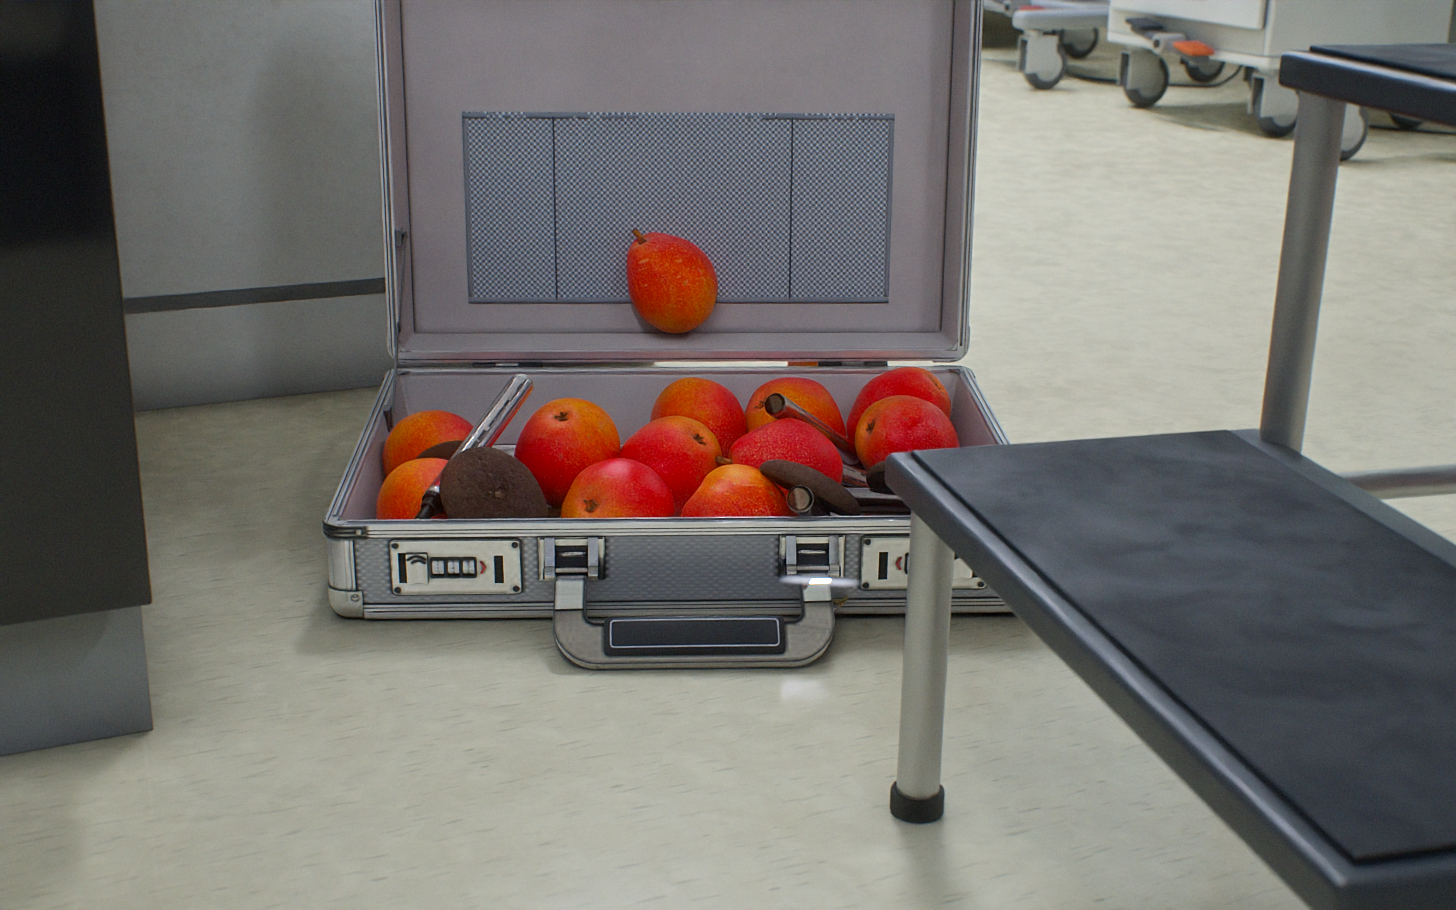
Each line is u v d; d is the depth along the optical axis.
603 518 1.125
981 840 0.904
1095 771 0.974
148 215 1.492
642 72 1.396
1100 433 1.534
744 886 0.860
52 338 0.846
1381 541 0.770
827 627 1.093
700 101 1.405
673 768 0.967
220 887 0.850
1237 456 0.874
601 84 1.397
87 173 0.830
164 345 1.530
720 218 1.431
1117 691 0.649
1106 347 1.798
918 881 0.867
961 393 1.406
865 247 1.444
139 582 0.900
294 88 1.510
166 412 1.538
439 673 1.071
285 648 1.099
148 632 1.117
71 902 0.836
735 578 1.140
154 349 1.528
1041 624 0.711
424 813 0.918
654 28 1.387
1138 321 1.900
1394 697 0.628
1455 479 0.941
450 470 1.139
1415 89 0.765
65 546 0.879
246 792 0.934
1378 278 2.114
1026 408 1.598
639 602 1.141
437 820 0.912
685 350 1.424
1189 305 1.971
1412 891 0.524
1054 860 0.887
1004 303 1.962
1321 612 0.697
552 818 0.916
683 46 1.392
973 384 1.391
